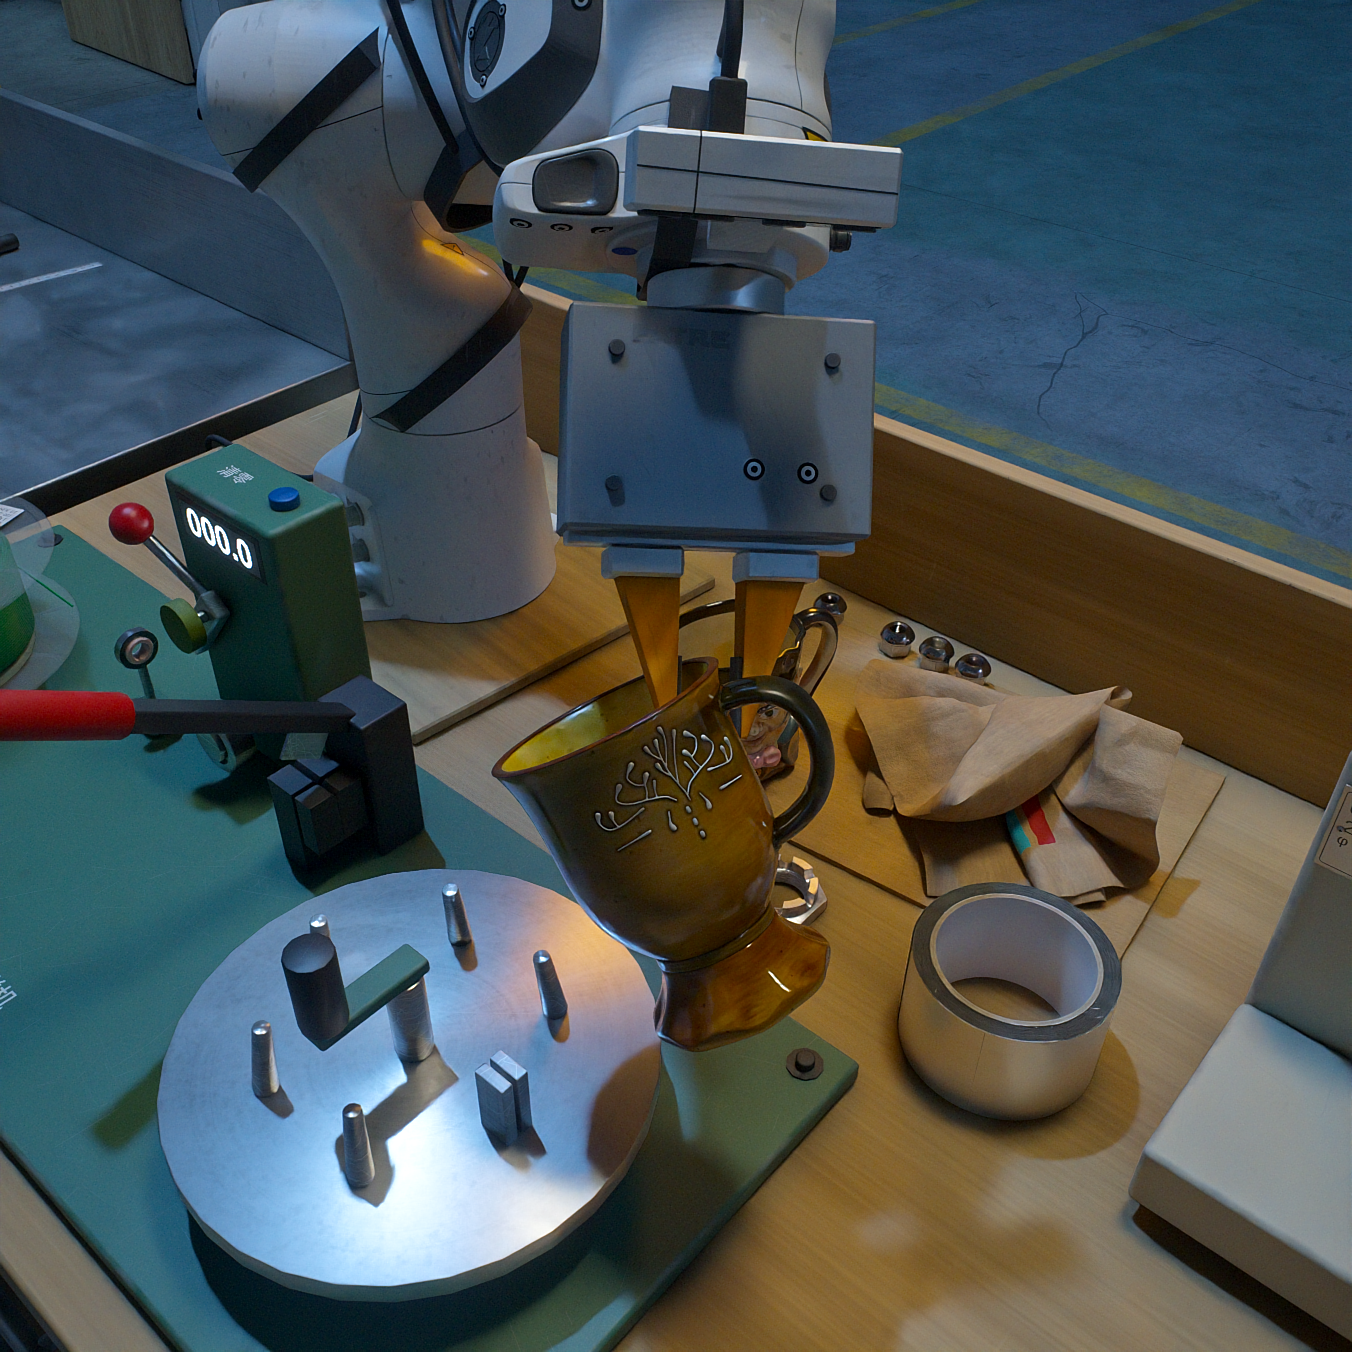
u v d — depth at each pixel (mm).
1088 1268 595
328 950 525
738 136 436
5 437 1189
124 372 1295
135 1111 637
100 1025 676
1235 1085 612
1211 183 4427
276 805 742
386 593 950
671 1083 652
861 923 753
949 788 746
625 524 503
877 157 443
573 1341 554
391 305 830
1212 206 4249
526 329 1119
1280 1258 561
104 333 1365
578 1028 619
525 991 635
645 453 504
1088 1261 598
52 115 1483
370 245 814
